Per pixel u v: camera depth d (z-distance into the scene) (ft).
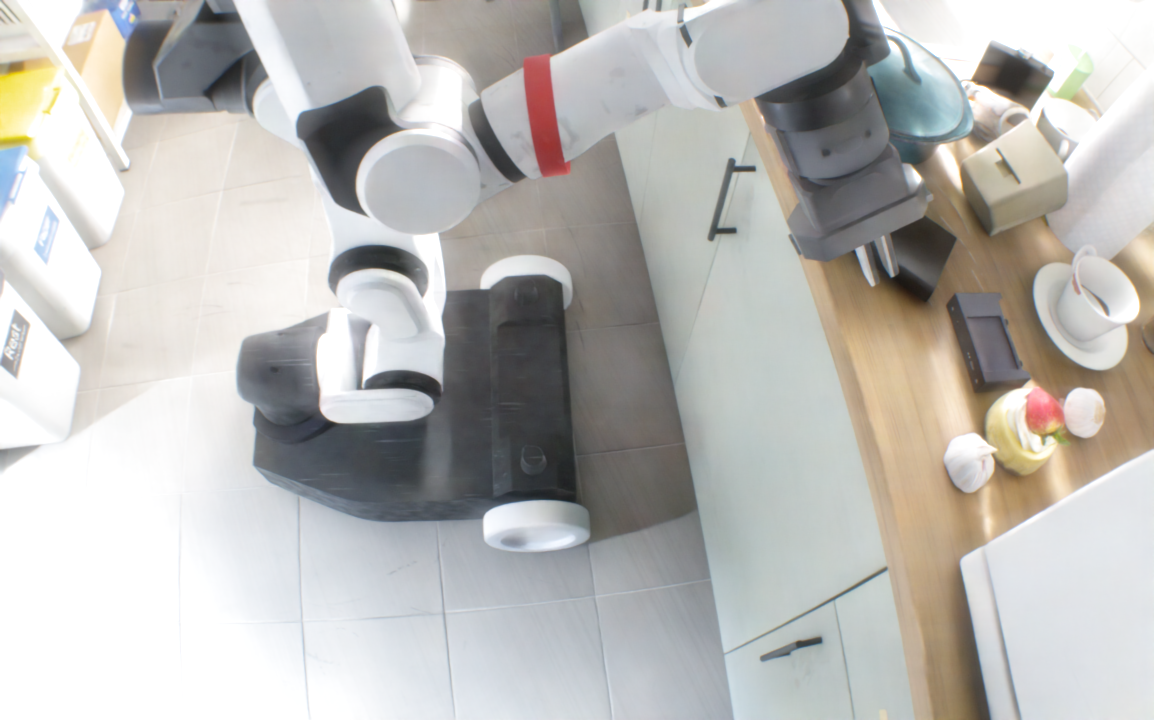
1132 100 1.900
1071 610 1.256
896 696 1.971
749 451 3.429
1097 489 1.177
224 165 6.388
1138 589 1.077
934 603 1.766
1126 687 1.112
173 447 5.093
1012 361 2.021
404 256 3.115
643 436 5.183
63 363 5.075
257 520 4.862
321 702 4.314
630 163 5.523
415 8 7.477
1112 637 1.139
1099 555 1.173
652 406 5.286
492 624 4.590
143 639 4.417
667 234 4.621
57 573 4.588
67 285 5.166
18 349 4.394
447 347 4.846
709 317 3.889
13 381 4.311
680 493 4.998
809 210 1.687
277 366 4.105
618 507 4.952
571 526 4.299
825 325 2.263
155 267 5.854
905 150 2.291
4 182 4.280
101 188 5.774
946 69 2.416
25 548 4.659
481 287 5.227
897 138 2.185
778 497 3.065
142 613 4.503
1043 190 2.083
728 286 3.482
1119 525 1.118
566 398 4.634
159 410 5.228
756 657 3.509
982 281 2.251
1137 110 1.879
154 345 5.490
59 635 4.374
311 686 4.359
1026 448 1.830
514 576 4.735
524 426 4.523
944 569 1.809
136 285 5.770
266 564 4.723
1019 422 1.842
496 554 4.800
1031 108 2.519
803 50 1.277
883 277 2.241
